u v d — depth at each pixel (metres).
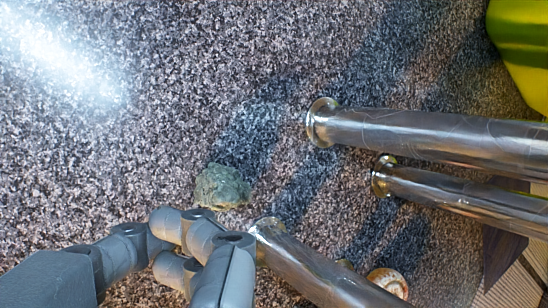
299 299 0.346
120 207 0.249
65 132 0.224
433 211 0.440
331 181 0.346
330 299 0.217
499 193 0.266
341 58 0.332
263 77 0.294
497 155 0.181
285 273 0.261
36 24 0.206
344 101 0.341
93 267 0.141
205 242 0.146
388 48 0.362
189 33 0.258
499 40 0.440
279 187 0.316
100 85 0.232
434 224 0.446
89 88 0.228
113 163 0.243
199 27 0.261
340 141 0.298
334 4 0.320
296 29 0.303
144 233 0.175
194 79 0.265
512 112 0.521
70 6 0.215
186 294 0.170
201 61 0.265
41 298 0.058
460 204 0.290
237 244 0.136
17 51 0.202
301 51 0.309
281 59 0.300
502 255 0.564
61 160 0.225
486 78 0.468
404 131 0.234
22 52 0.204
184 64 0.259
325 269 0.234
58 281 0.063
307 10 0.306
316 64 0.319
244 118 0.290
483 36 0.453
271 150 0.307
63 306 0.063
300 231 0.335
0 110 0.202
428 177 0.323
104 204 0.243
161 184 0.263
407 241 0.421
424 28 0.387
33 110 0.212
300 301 0.347
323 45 0.320
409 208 0.414
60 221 0.229
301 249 0.262
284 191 0.320
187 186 0.273
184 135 0.267
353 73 0.342
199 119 0.271
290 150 0.317
